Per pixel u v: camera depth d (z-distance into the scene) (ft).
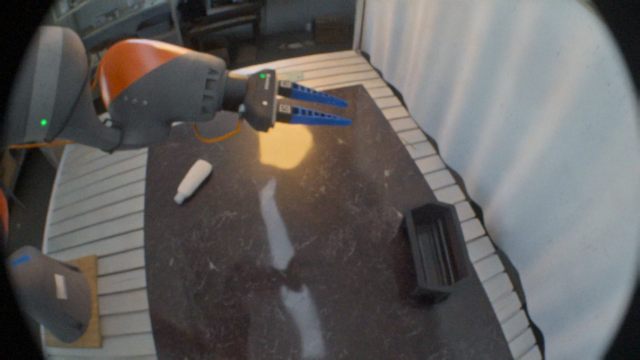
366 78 3.519
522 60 1.503
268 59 8.890
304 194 2.522
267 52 9.169
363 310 1.972
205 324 1.863
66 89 0.654
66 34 0.603
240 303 1.976
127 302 1.885
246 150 2.796
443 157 2.763
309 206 2.456
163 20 7.575
